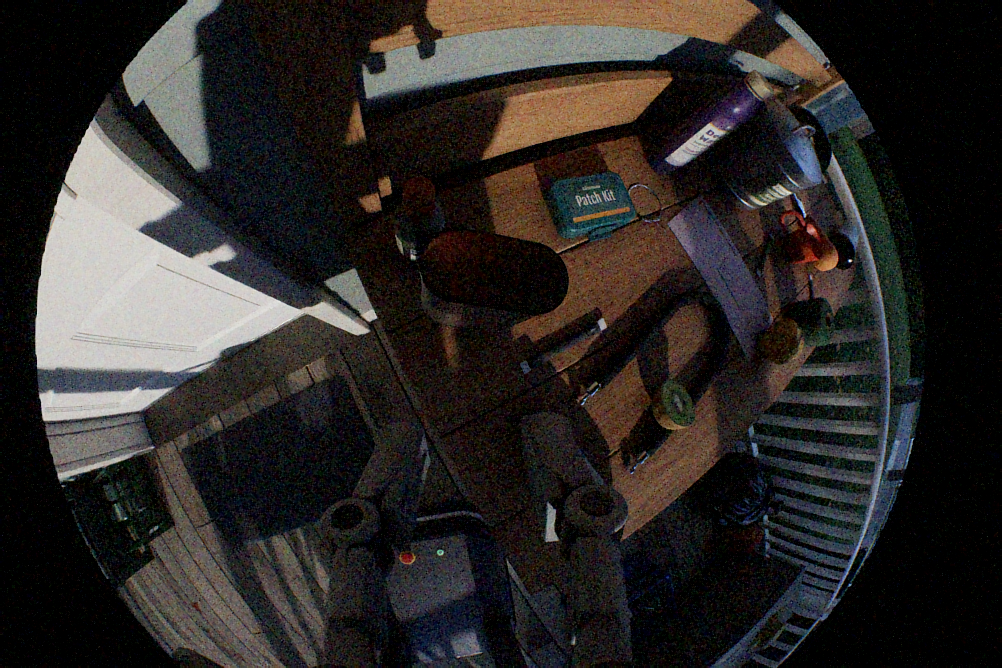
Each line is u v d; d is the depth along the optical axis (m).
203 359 0.909
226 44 0.112
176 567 0.890
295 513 1.038
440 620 0.844
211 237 0.233
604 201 0.353
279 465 1.046
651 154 0.393
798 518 1.023
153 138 0.132
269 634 0.946
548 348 0.360
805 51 0.181
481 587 0.876
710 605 1.072
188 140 0.160
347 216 0.308
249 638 0.915
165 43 0.063
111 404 0.673
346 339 1.129
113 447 0.683
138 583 0.769
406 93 0.255
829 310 0.369
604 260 0.380
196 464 0.978
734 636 0.790
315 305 0.572
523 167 0.373
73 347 0.318
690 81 0.319
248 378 1.053
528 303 0.201
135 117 0.101
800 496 1.515
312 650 0.975
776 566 0.991
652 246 0.395
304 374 1.097
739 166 0.373
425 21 0.144
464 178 0.391
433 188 0.224
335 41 0.119
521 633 1.141
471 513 0.979
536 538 0.341
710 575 1.256
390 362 1.174
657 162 0.390
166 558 0.882
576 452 0.077
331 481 1.075
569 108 0.316
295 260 0.457
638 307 0.383
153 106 0.108
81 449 0.477
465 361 0.344
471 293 0.195
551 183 0.346
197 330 0.704
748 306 0.418
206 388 1.016
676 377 0.386
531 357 0.356
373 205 0.315
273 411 1.059
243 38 0.117
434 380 0.337
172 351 0.704
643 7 0.168
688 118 0.311
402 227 0.260
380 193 0.328
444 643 0.837
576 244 0.376
